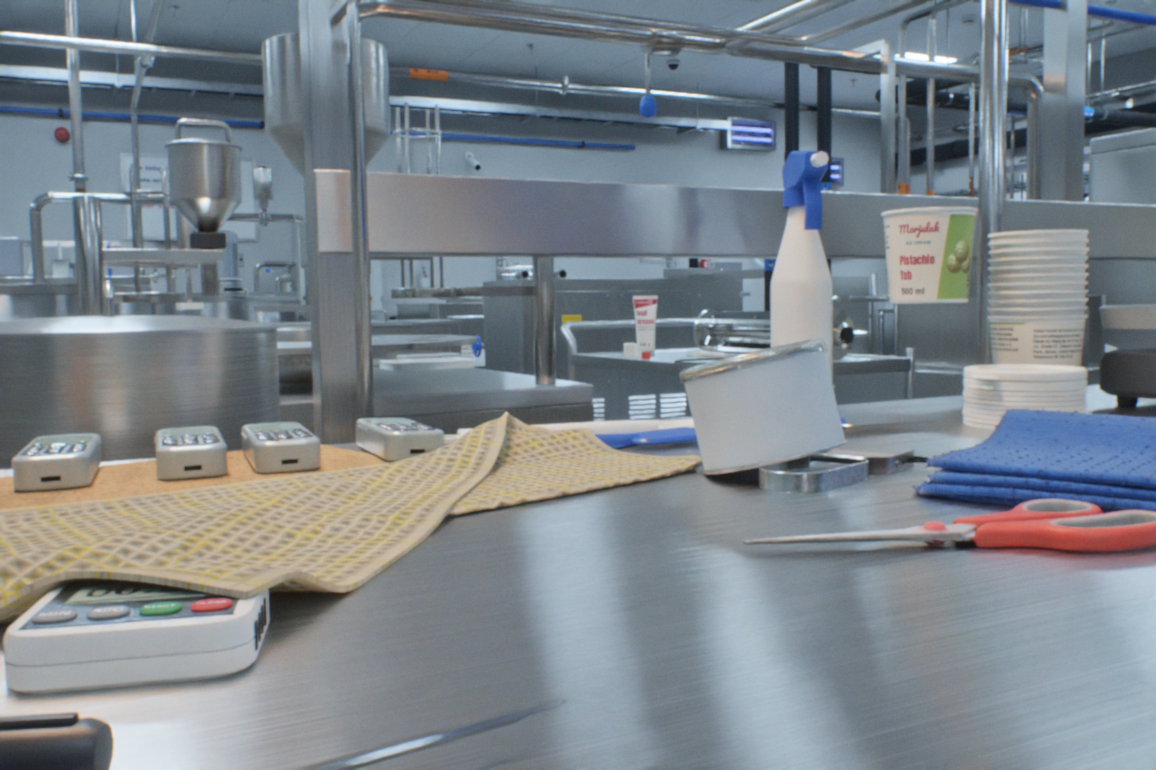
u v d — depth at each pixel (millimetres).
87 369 934
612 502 614
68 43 3520
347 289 1469
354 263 1328
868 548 489
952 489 598
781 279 1031
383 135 1885
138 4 6118
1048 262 1056
